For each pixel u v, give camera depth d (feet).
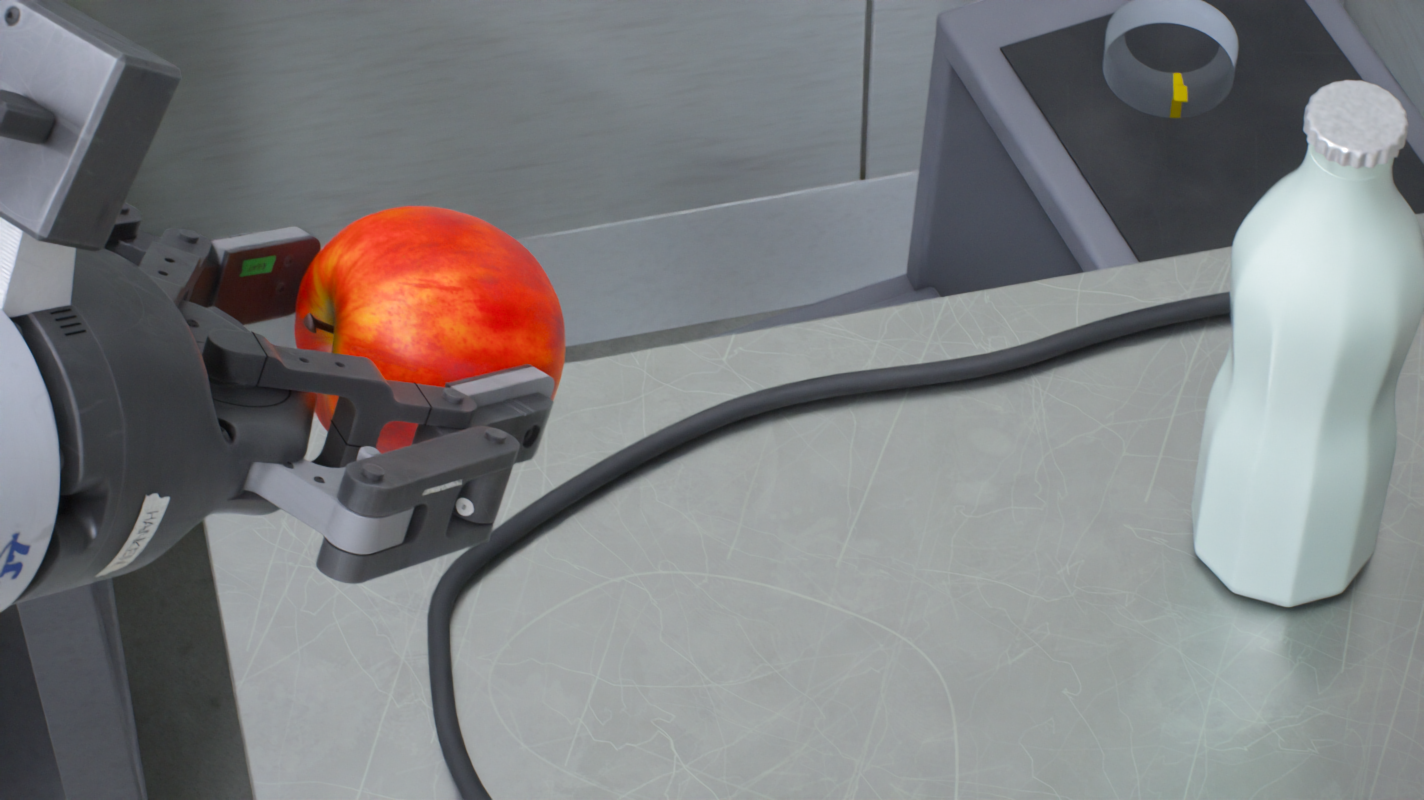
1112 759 3.764
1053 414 4.045
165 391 2.638
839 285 7.945
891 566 3.918
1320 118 3.442
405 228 3.033
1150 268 4.175
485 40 7.201
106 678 5.728
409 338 2.975
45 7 2.515
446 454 2.784
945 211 6.984
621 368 4.087
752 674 3.833
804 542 3.938
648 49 7.320
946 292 7.168
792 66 7.447
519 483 3.989
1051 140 6.459
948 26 6.636
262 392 2.786
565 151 7.488
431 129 7.354
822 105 7.553
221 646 7.395
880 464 4.003
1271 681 3.822
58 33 2.497
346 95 7.229
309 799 3.737
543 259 7.692
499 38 7.205
